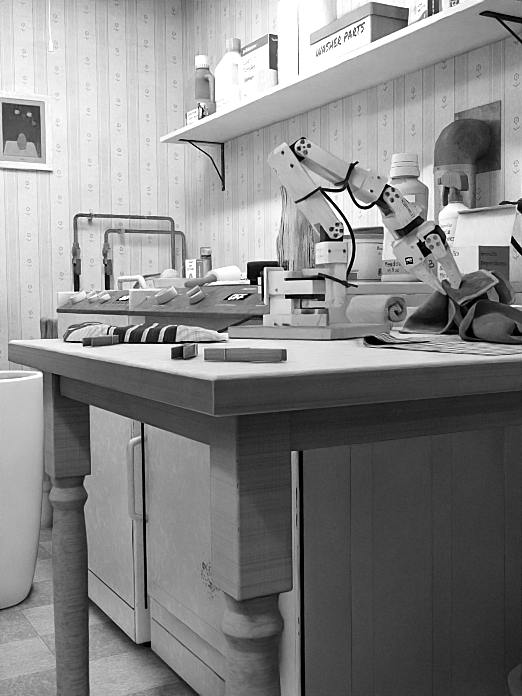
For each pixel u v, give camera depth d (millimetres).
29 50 3382
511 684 1489
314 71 2393
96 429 2443
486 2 1818
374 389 659
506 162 2091
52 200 3451
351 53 2235
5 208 3362
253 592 655
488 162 2139
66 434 1109
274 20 3047
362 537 1591
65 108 3462
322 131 2801
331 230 1122
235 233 3373
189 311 1798
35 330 3439
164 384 668
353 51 2227
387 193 1133
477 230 1842
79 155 3498
